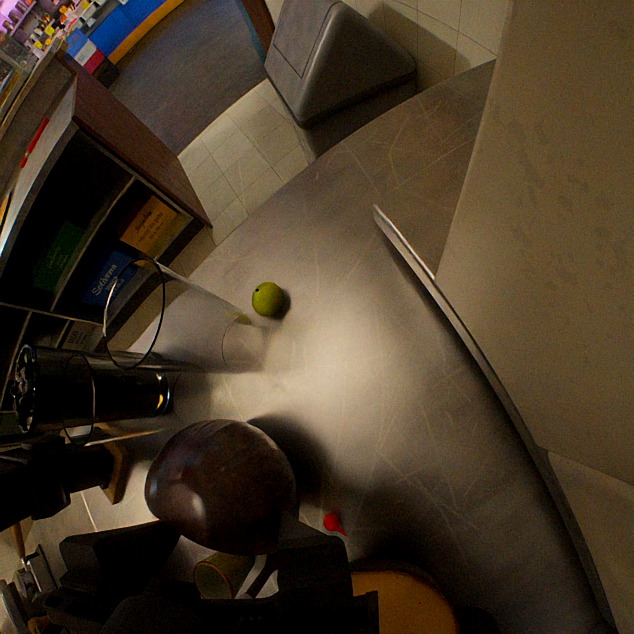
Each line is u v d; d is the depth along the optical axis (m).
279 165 1.266
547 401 0.122
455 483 0.222
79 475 0.238
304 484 0.249
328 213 0.252
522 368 0.132
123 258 1.166
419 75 0.581
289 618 0.089
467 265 0.125
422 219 0.190
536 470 0.208
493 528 0.214
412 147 0.237
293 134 1.259
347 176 0.250
